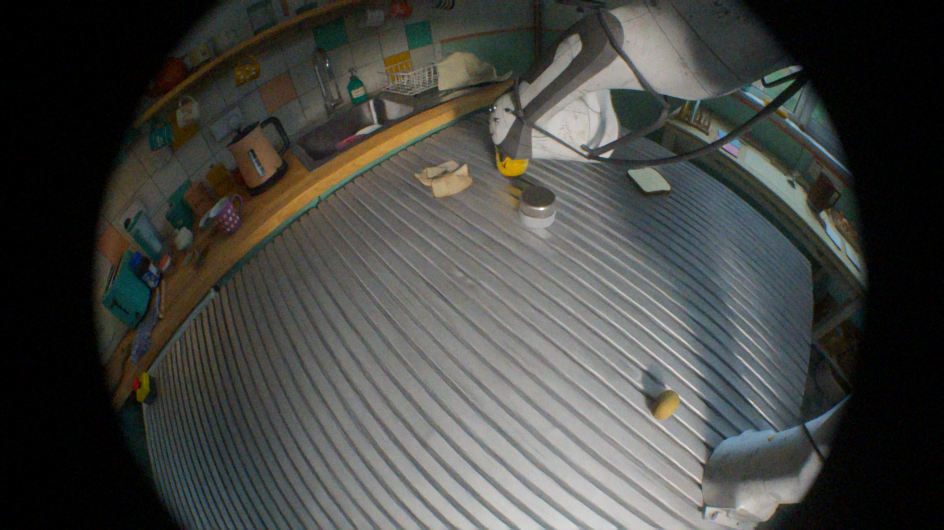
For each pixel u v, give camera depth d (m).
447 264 0.577
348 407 0.441
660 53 0.135
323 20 0.736
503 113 0.309
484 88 1.033
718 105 1.031
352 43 0.916
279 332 0.514
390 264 0.587
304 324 0.522
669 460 0.344
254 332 0.516
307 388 0.448
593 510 0.316
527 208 0.579
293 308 0.545
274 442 0.386
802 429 0.156
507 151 0.344
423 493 0.352
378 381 0.455
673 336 0.463
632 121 1.605
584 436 0.384
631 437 0.372
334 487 0.351
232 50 0.457
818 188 0.574
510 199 0.669
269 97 0.821
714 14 0.076
